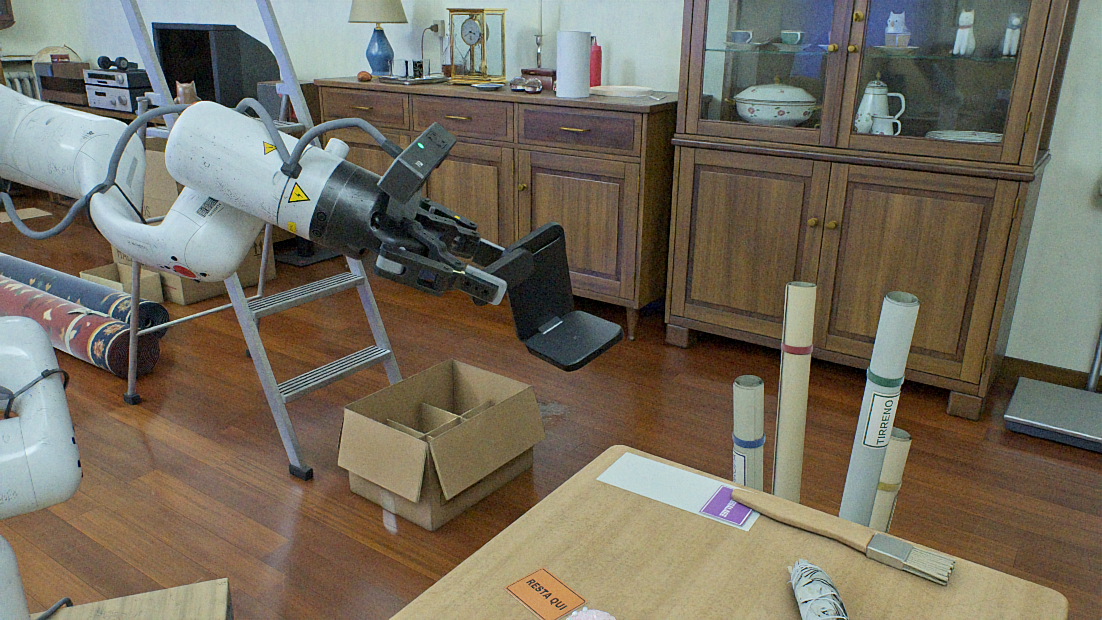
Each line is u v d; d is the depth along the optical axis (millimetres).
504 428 2116
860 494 900
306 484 2203
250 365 2937
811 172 2655
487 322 3366
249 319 2184
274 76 4215
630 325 3162
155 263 742
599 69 3316
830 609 648
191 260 716
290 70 2434
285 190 668
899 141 2479
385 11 3664
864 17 2443
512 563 752
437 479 1975
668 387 2796
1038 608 703
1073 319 2723
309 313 3446
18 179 810
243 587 1809
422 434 2139
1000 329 2501
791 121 2817
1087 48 2509
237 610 1740
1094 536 2020
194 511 2081
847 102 2535
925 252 2523
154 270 3575
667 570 745
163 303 3546
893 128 2861
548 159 3135
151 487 2184
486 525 2034
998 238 2396
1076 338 2733
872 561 760
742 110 2880
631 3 3319
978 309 2479
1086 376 2738
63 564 1880
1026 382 2716
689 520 818
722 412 2624
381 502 2095
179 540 1967
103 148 771
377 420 2191
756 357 3049
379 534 1996
